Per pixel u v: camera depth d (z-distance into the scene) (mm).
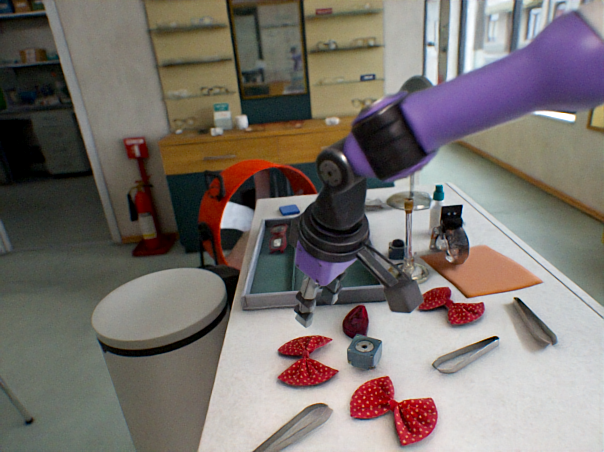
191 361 1028
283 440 463
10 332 2265
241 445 476
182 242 2903
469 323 644
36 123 5135
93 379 1865
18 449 1549
